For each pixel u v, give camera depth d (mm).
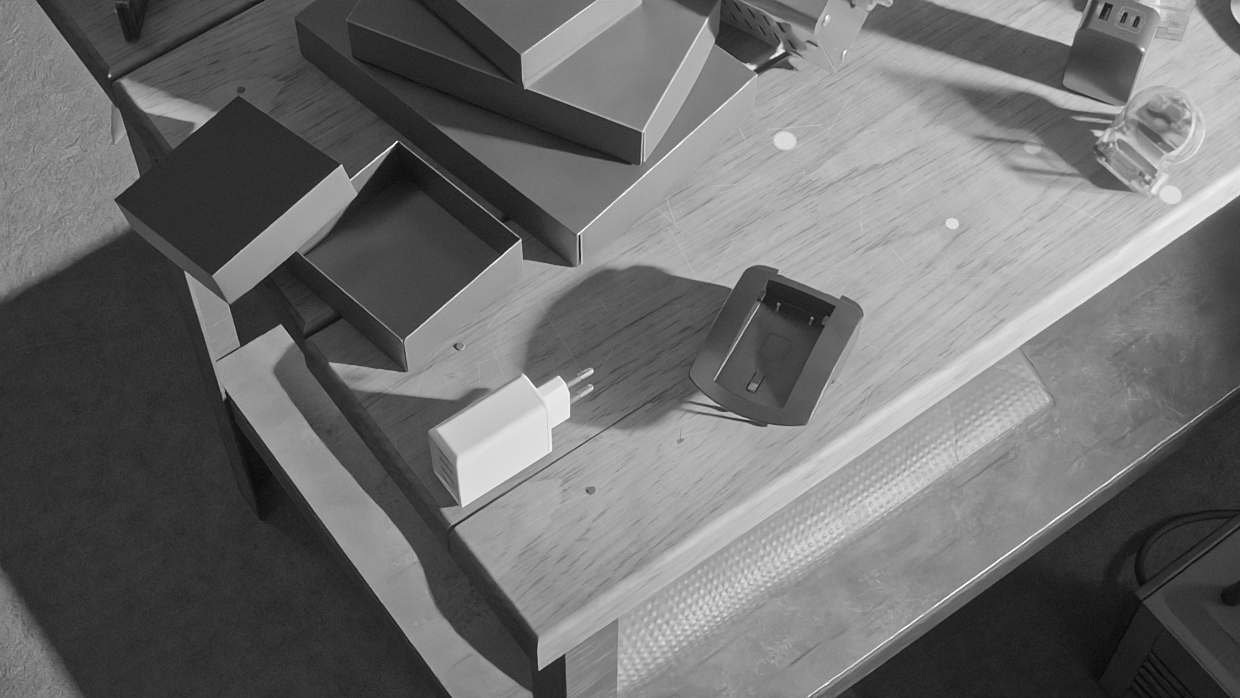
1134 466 1795
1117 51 1200
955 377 1158
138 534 2025
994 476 1786
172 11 1276
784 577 1716
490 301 1168
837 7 1183
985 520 1765
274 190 1143
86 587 1996
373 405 1134
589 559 1086
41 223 2214
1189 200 1203
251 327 2147
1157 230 1196
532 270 1178
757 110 1236
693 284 1173
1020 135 1227
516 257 1159
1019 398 1801
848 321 1129
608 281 1175
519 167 1173
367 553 1750
